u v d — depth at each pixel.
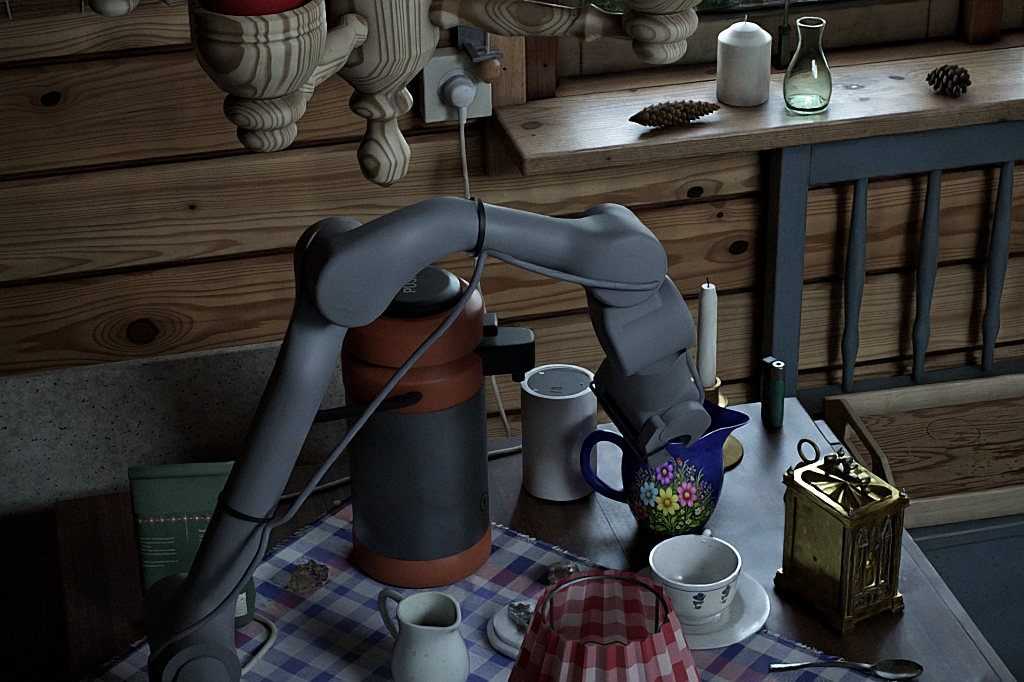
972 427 2.761
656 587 1.298
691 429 1.872
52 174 2.509
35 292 2.561
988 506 2.573
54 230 2.529
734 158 2.701
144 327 2.618
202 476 1.868
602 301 1.667
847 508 1.857
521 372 1.918
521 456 2.184
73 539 2.065
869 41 2.725
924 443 2.728
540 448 2.081
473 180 2.628
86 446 2.224
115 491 2.246
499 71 2.499
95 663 1.888
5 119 2.449
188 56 2.467
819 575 1.913
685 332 1.705
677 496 1.994
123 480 2.245
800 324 2.779
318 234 1.612
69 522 2.092
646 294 1.672
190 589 1.699
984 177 2.804
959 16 2.744
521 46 2.544
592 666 1.246
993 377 2.810
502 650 1.880
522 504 2.104
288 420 1.639
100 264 2.564
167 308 2.613
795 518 1.921
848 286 2.783
